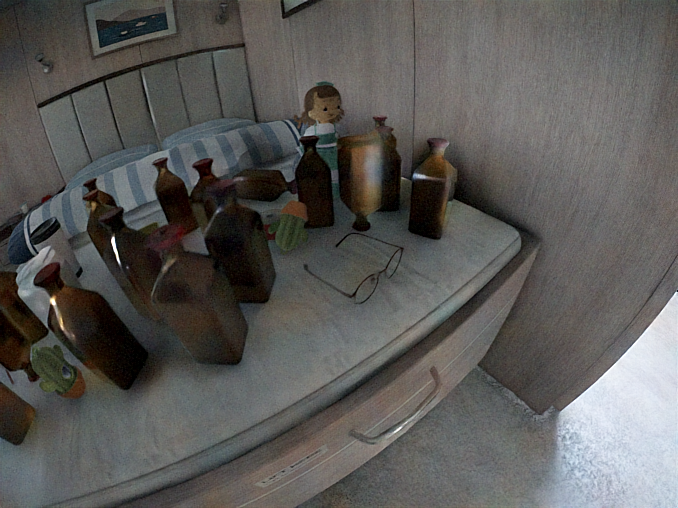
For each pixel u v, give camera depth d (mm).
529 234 568
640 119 256
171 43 1263
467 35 477
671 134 213
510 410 713
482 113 551
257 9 1189
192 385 297
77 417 234
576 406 646
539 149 469
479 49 473
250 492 272
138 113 1337
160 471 208
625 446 451
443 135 677
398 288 418
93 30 919
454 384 712
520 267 477
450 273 434
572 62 322
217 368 319
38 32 699
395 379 324
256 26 1282
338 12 760
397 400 384
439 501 530
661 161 247
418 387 421
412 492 567
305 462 307
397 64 688
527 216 557
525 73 417
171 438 237
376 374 334
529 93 432
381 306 391
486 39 446
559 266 518
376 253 495
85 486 165
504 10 373
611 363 463
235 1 1321
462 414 741
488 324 537
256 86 1621
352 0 684
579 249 461
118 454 207
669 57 162
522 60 407
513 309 679
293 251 519
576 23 272
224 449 247
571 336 526
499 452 609
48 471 159
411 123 753
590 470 450
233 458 255
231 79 1574
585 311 479
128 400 270
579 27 271
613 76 266
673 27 133
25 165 1011
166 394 283
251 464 242
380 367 345
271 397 287
